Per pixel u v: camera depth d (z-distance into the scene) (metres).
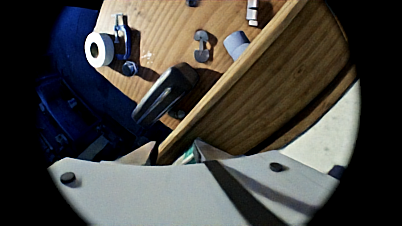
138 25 0.356
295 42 0.077
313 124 0.099
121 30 0.372
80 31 1.249
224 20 0.312
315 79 0.086
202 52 0.368
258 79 0.099
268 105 0.109
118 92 1.646
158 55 0.399
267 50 0.086
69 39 1.340
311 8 0.058
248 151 0.143
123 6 0.325
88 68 1.549
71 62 1.565
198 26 0.333
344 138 0.058
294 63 0.085
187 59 0.390
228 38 0.282
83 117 1.819
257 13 0.281
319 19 0.060
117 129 0.655
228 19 0.308
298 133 0.106
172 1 0.305
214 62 0.379
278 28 0.066
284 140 0.113
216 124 0.131
